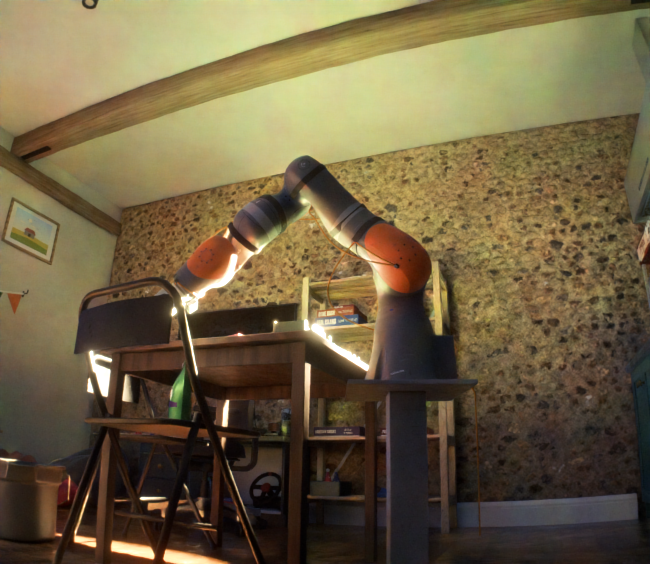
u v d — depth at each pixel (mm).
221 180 4641
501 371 3299
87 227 4659
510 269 3505
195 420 1229
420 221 3876
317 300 3778
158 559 1028
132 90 3445
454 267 3658
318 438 3187
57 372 4125
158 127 3892
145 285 1260
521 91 3421
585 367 3109
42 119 3727
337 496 3069
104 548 1527
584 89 3340
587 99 3435
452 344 1459
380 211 4022
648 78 2271
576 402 3057
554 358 3201
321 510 3331
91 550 1726
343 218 1585
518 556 1855
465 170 3880
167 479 3402
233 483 1260
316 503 3359
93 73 3286
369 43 2858
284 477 3140
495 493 3058
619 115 3564
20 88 3366
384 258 1489
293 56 2972
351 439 3120
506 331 3374
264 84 3203
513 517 2932
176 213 4818
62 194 4309
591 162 3527
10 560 1334
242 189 4609
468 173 3862
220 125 3884
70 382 4246
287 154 4251
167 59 3202
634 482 2767
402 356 1398
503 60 3154
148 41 3041
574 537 2225
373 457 2015
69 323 4327
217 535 2132
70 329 4330
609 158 3482
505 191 3704
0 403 3538
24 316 3873
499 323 3412
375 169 4175
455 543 2326
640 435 2753
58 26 2856
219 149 4185
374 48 2896
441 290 3547
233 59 3146
